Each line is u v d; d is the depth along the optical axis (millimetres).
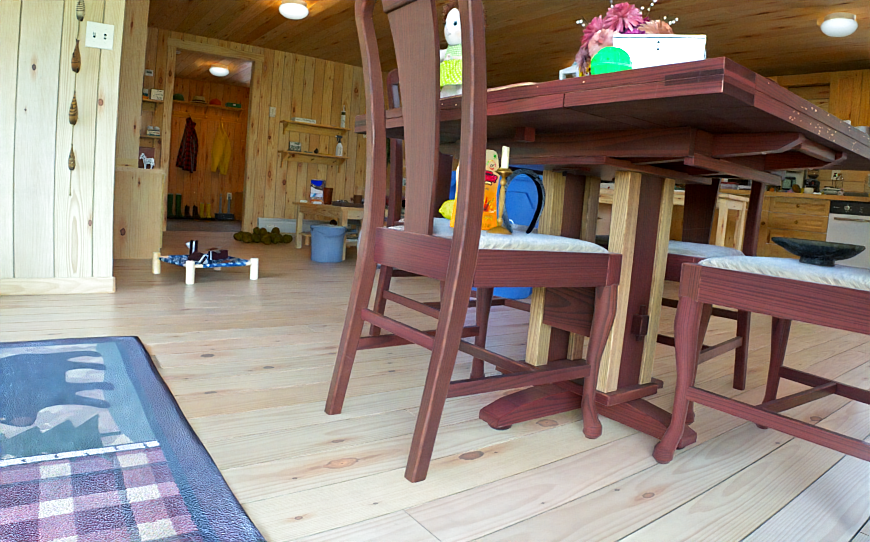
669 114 927
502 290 3205
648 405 1360
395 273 2111
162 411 1218
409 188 1223
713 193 1752
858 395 1187
